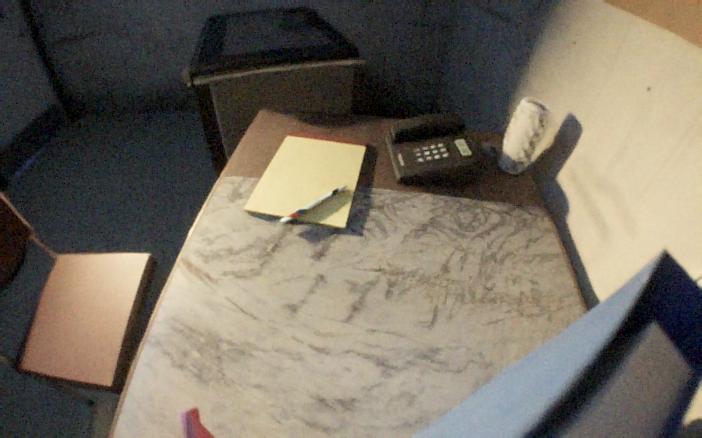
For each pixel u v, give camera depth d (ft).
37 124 6.100
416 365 1.361
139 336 3.525
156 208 5.133
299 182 2.150
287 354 1.369
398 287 1.654
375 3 5.458
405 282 1.677
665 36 1.048
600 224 1.715
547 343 0.977
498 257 1.821
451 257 1.807
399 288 1.650
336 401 1.234
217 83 2.854
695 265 0.946
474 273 1.734
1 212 1.806
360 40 6.096
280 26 3.862
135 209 5.086
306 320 1.496
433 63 6.320
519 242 1.914
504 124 3.331
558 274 1.742
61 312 2.109
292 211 1.956
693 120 0.959
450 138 2.351
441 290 1.650
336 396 1.250
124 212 5.018
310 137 2.548
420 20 5.629
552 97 2.325
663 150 1.181
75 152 6.324
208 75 2.608
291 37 3.439
